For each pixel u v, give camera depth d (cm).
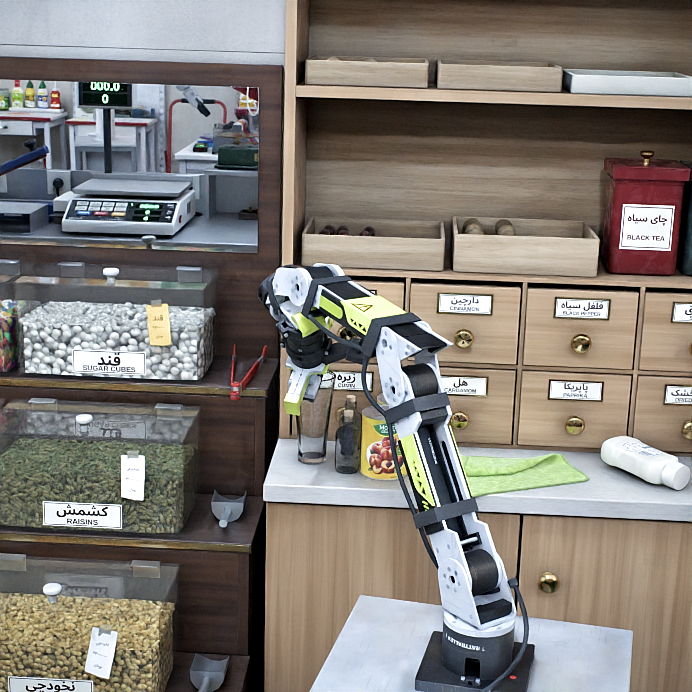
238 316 243.6
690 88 208.0
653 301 214.9
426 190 235.7
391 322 175.9
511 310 216.6
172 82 233.0
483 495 202.5
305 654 212.6
